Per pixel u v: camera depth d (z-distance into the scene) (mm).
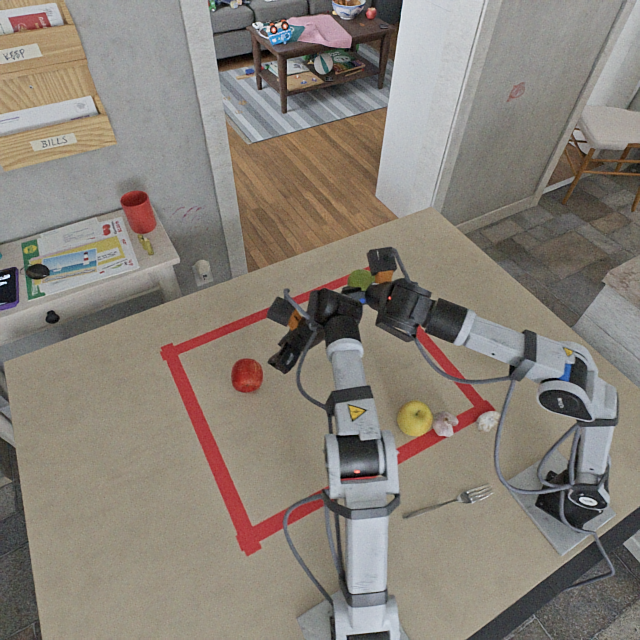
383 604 605
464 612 788
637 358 1169
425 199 2250
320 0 3858
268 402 1042
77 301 1253
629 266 1113
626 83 2728
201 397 1048
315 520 880
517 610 793
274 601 794
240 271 1871
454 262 1345
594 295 2291
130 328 1172
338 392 627
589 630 1397
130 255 1269
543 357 626
